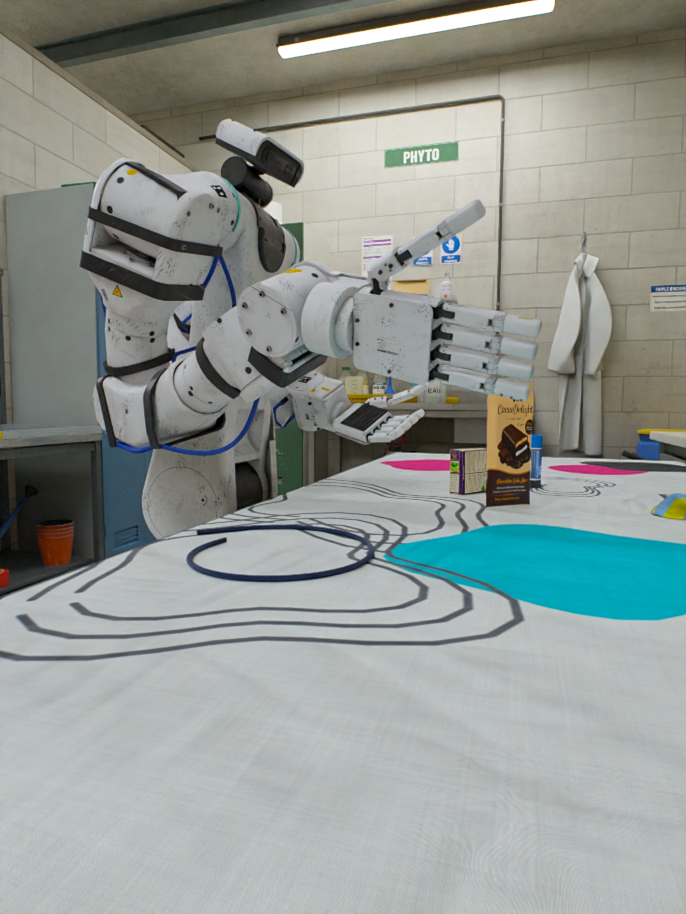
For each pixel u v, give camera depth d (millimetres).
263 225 917
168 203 708
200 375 688
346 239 3839
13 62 2587
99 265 753
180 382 719
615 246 3373
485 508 812
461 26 3211
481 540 616
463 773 223
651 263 3325
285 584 460
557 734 250
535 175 3469
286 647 339
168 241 709
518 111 3468
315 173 3865
